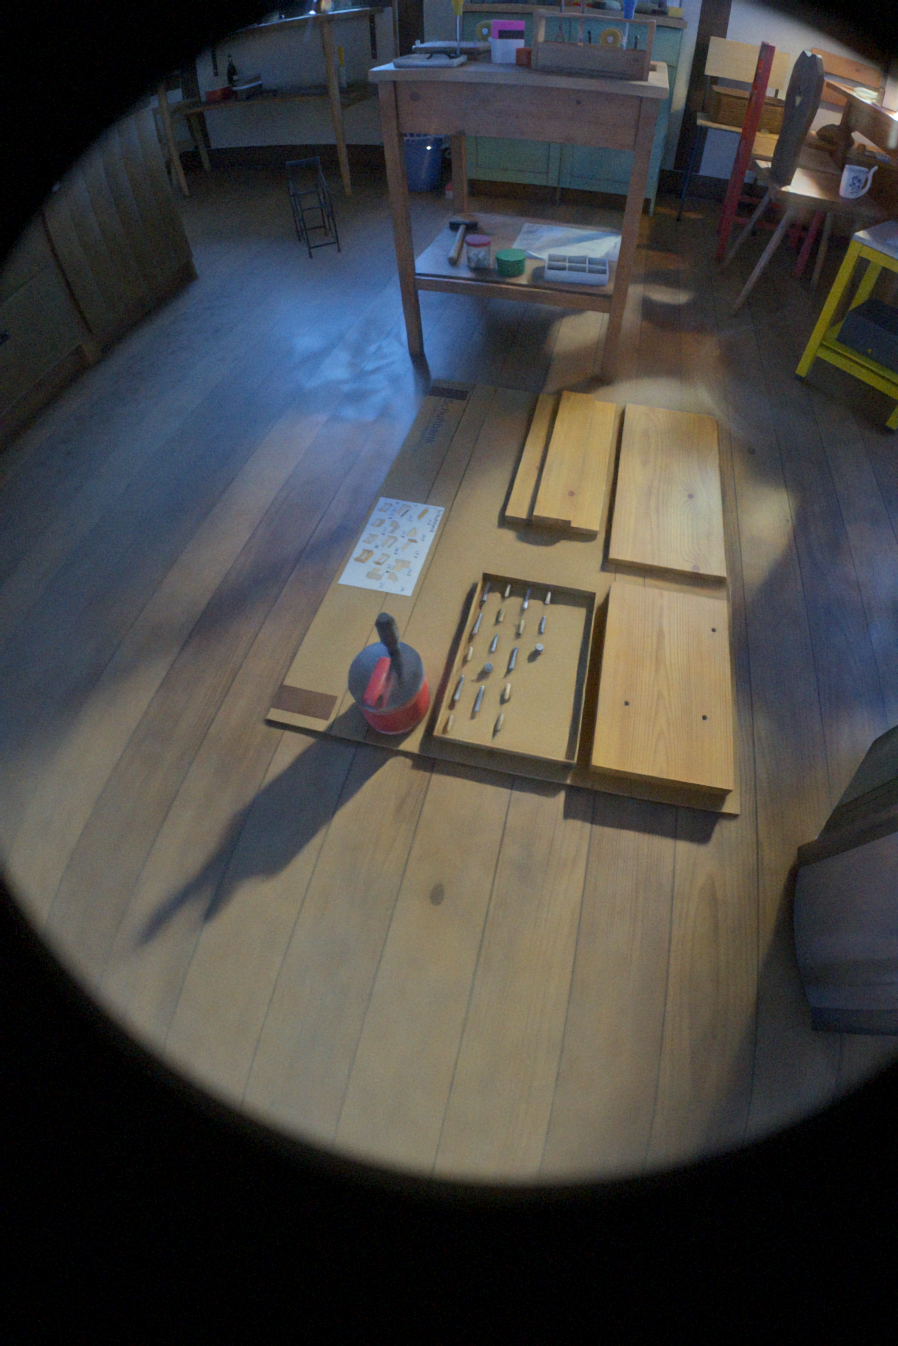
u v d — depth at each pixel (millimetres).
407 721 890
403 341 1707
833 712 984
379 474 1322
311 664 994
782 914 772
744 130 2088
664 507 1261
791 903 781
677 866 815
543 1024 679
